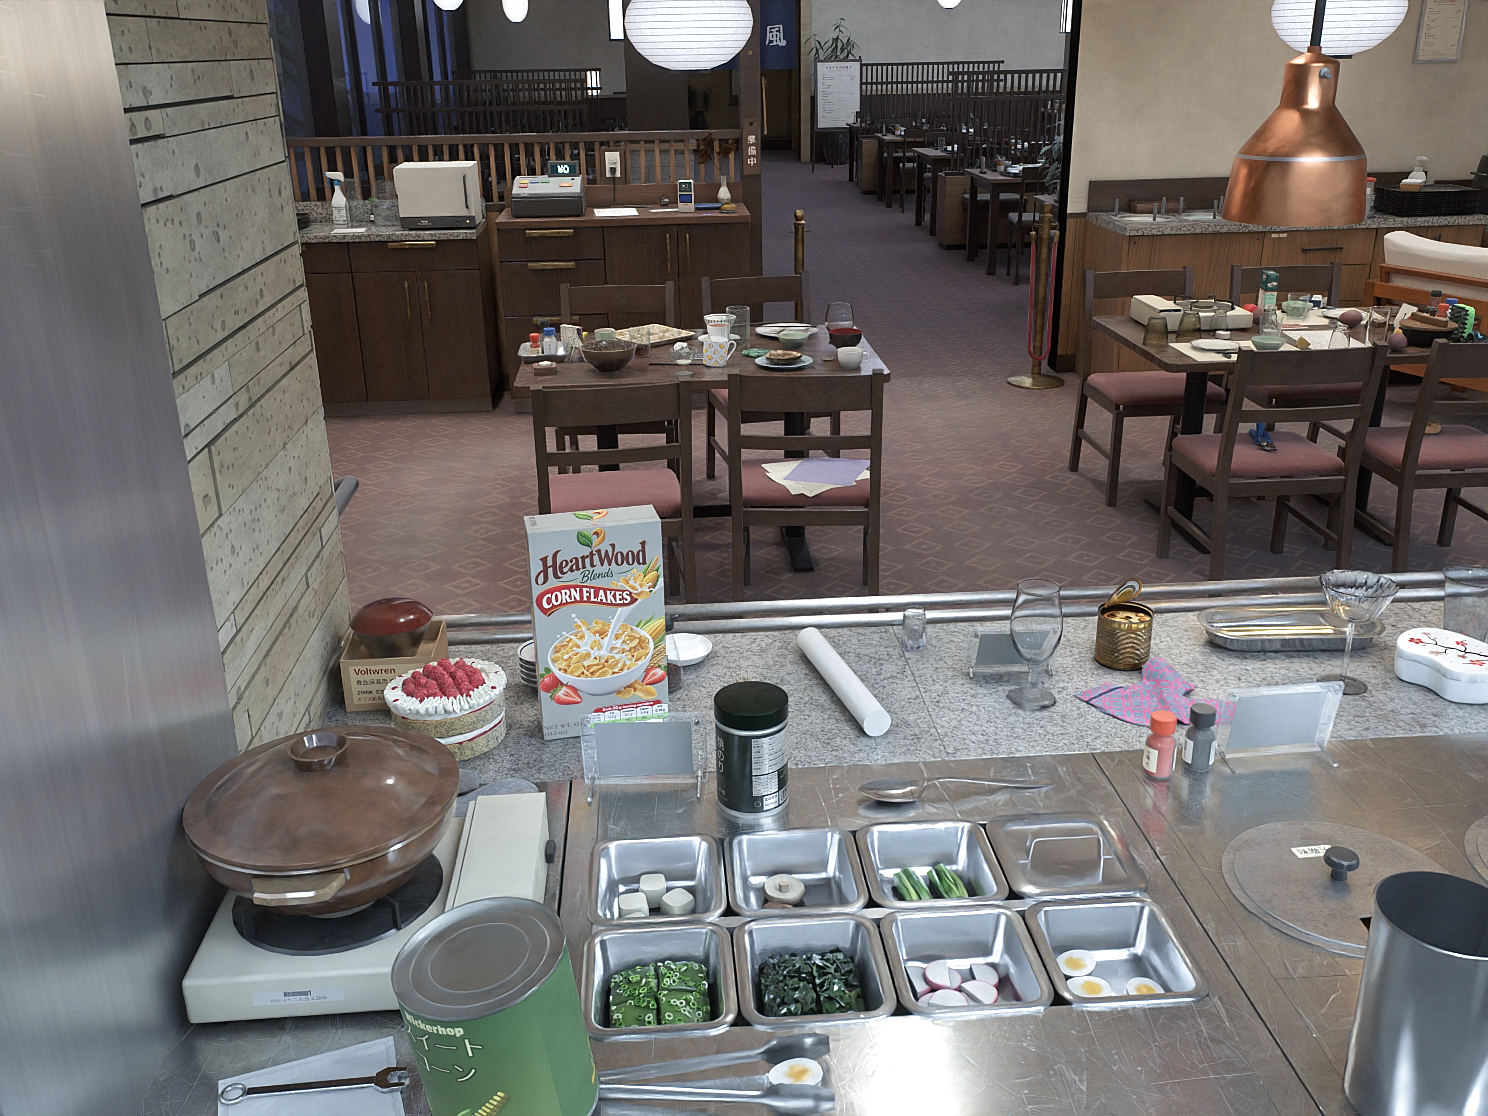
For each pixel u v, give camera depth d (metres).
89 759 1.169
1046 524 4.958
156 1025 1.295
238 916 1.414
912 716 1.941
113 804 1.215
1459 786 1.740
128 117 1.331
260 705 1.667
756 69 6.526
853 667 2.095
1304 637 2.090
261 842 1.309
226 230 1.615
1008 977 1.473
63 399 1.148
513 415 6.551
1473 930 1.209
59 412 1.140
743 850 1.649
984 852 1.607
